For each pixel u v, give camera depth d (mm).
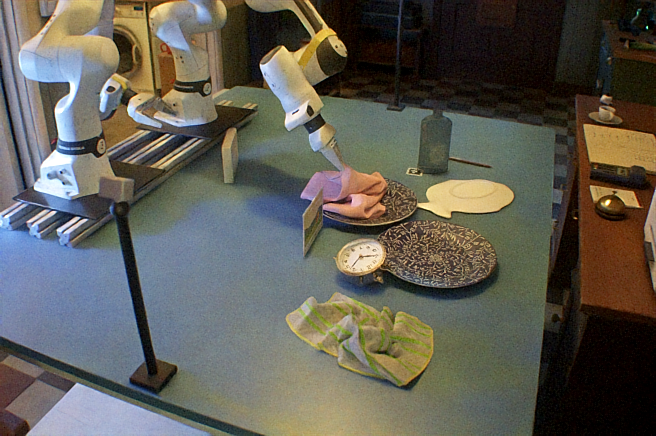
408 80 5426
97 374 945
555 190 3433
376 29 5577
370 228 1396
